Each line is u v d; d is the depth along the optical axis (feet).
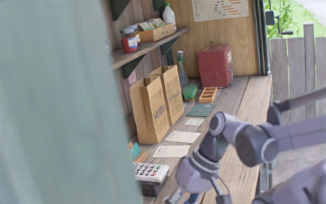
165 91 4.343
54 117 0.483
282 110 1.549
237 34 6.037
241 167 3.099
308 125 1.251
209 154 1.847
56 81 0.489
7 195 0.443
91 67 0.592
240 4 5.798
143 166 3.080
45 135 0.462
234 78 6.212
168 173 3.250
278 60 8.153
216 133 1.813
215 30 6.184
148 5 5.992
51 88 0.478
